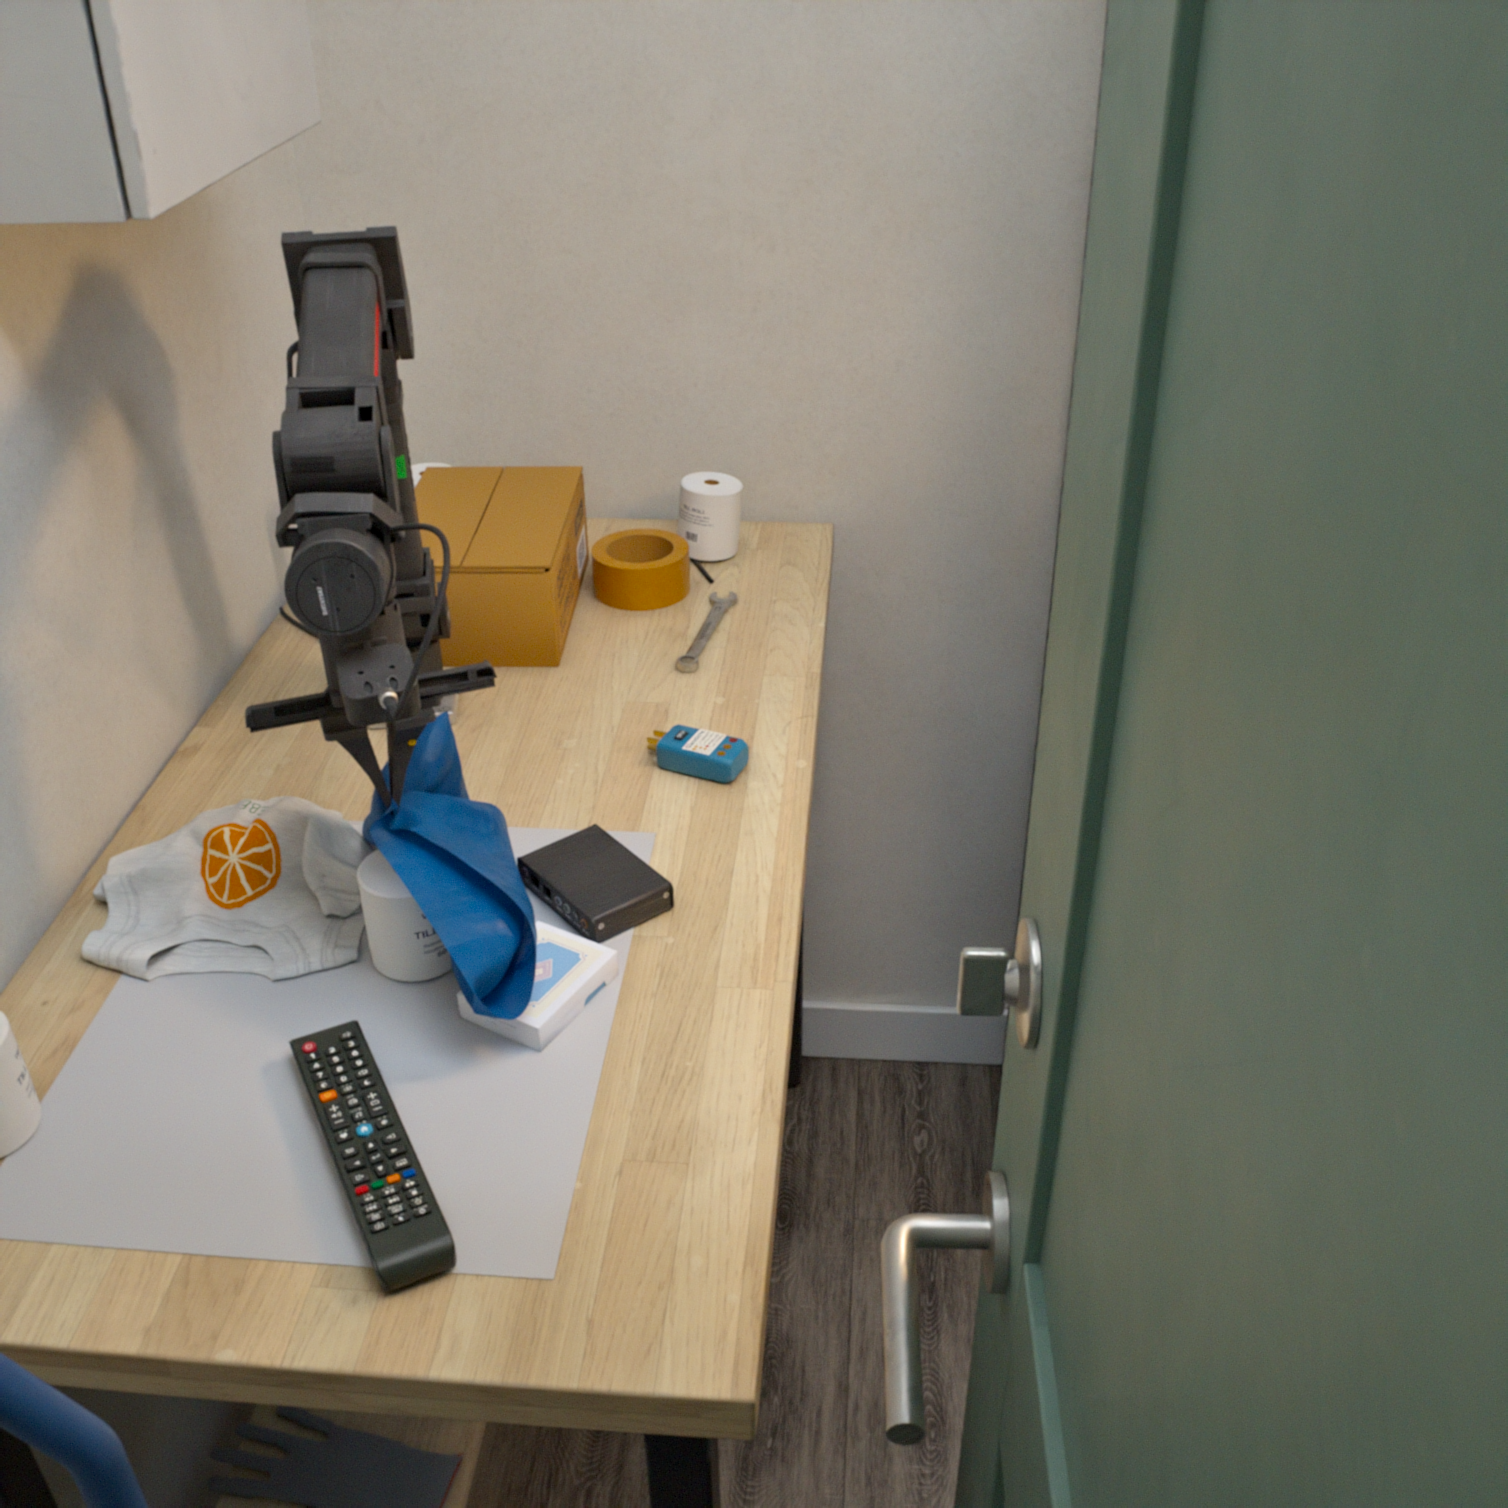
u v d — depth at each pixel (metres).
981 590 1.860
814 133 1.595
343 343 1.050
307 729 1.425
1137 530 0.522
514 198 1.654
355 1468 1.460
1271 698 0.365
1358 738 0.305
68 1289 0.889
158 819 1.302
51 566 1.186
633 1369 0.845
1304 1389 0.328
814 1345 1.846
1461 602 0.255
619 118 1.601
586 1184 0.959
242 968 1.133
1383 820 0.290
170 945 1.139
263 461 1.599
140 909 1.189
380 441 1.021
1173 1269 0.452
